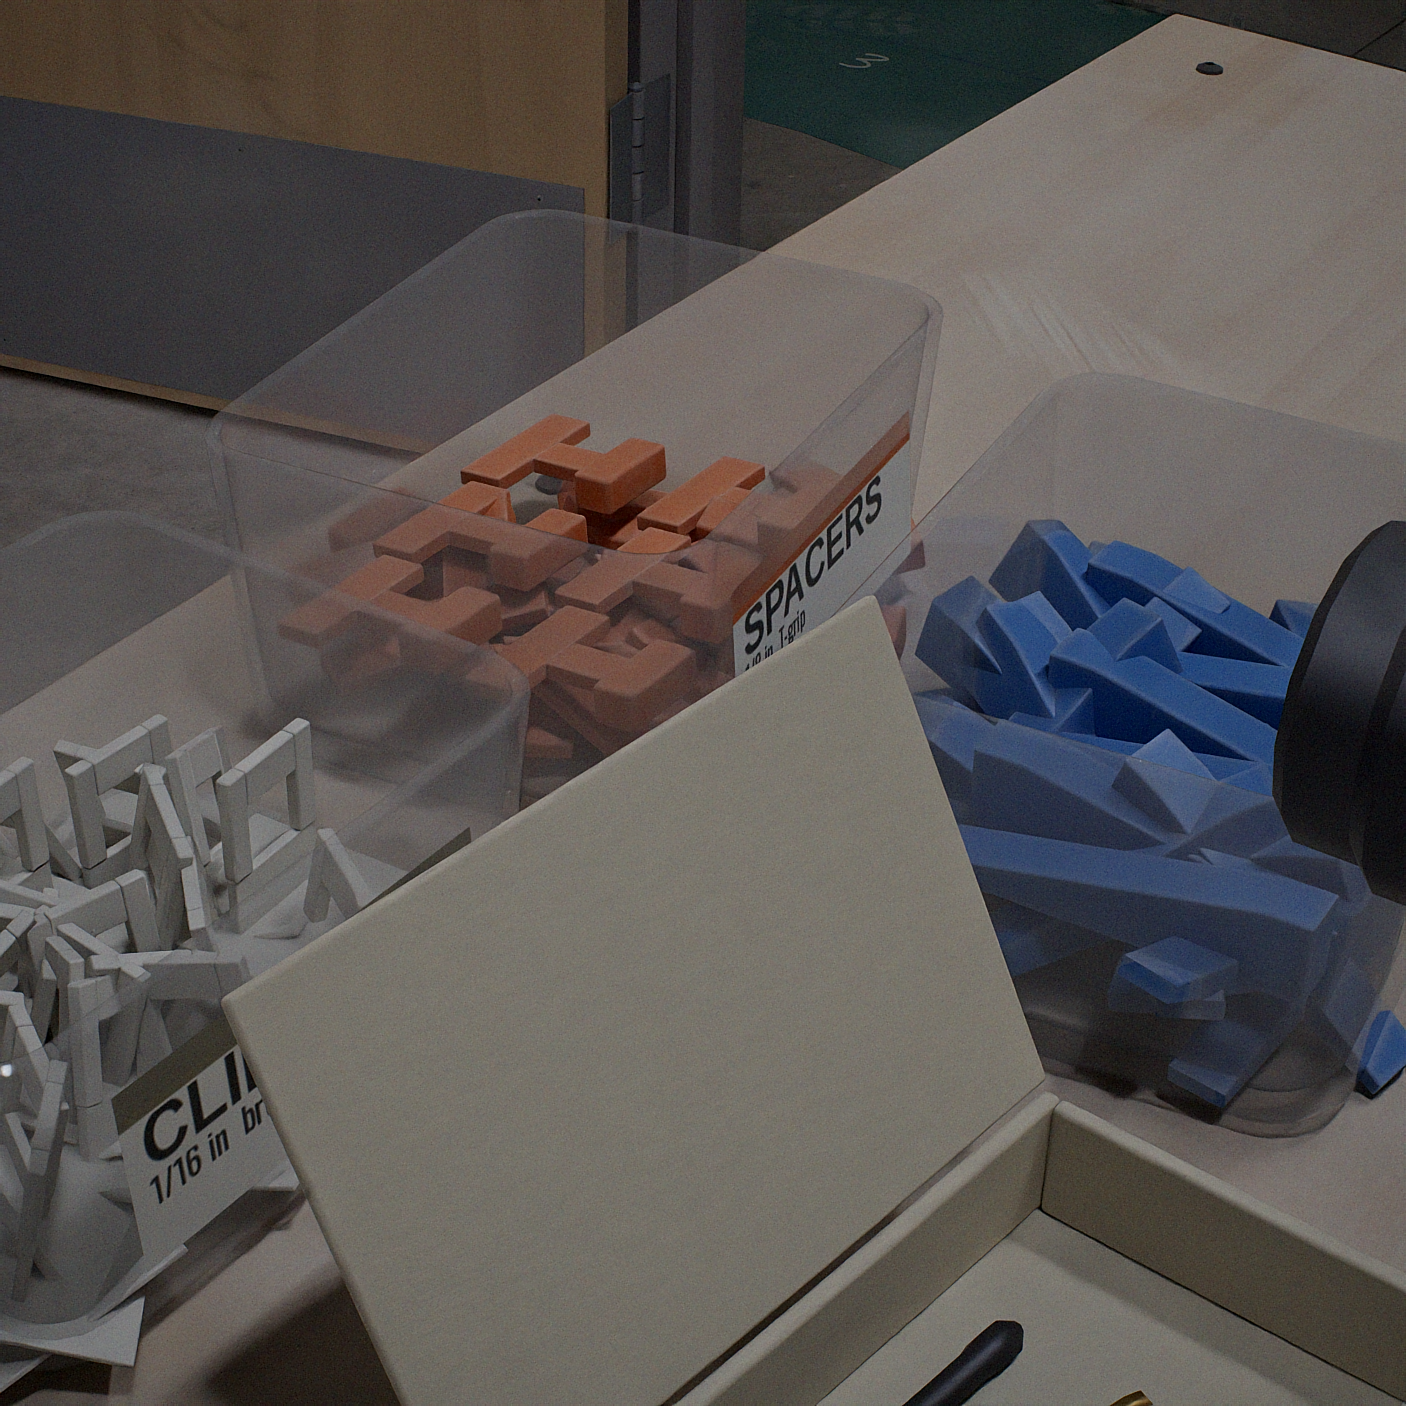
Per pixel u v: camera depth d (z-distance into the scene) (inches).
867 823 13.89
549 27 82.97
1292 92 29.80
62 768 16.52
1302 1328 14.05
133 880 15.06
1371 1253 14.91
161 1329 14.26
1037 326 24.57
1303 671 4.57
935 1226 14.05
